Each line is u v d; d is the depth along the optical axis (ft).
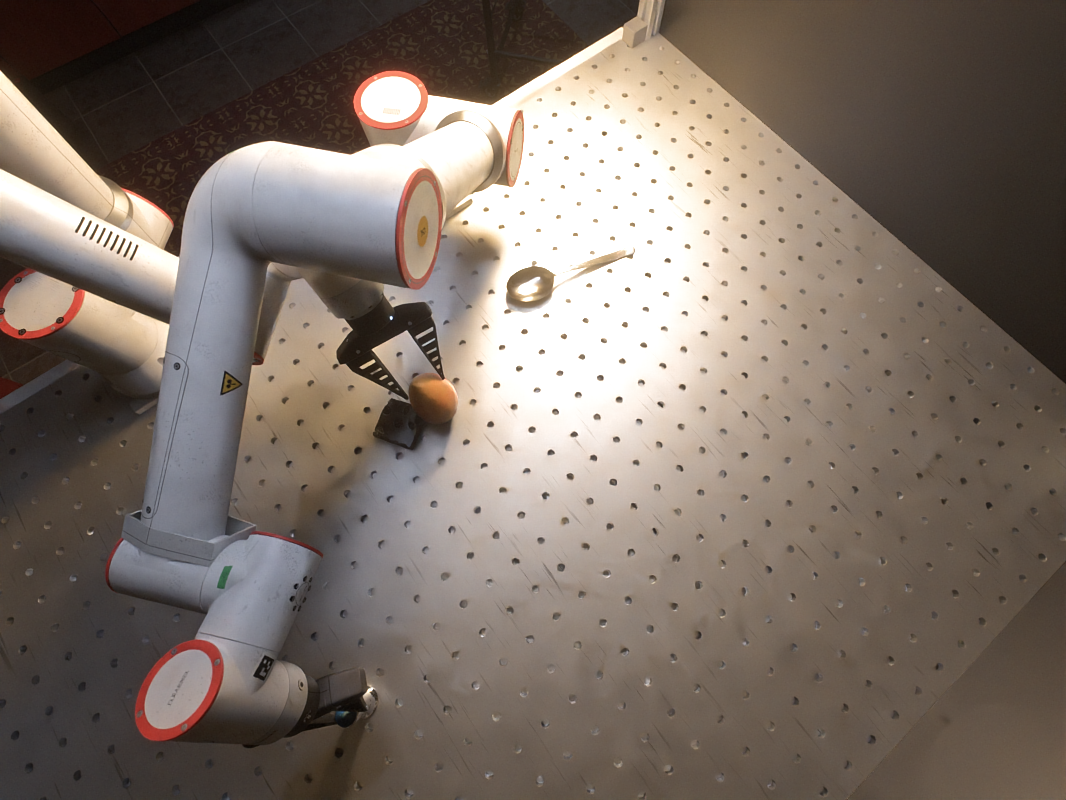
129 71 7.470
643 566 2.639
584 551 2.662
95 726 2.421
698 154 3.430
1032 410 2.894
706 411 2.890
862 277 3.149
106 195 2.288
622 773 2.366
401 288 3.124
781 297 3.107
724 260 3.185
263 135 7.120
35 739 2.405
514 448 2.825
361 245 1.520
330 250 1.552
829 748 2.396
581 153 3.431
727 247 3.213
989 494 2.752
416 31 7.712
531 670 2.494
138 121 7.192
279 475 2.779
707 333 3.037
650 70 3.652
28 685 2.473
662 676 2.487
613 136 3.474
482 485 2.764
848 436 2.847
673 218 3.277
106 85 7.389
